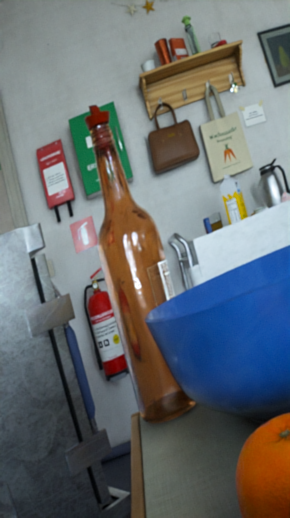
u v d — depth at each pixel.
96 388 2.835
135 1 2.899
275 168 2.888
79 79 2.879
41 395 0.995
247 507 0.210
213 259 0.615
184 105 2.880
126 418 2.834
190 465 0.348
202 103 2.889
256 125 2.893
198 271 0.612
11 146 2.861
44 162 2.812
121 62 2.887
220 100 2.830
